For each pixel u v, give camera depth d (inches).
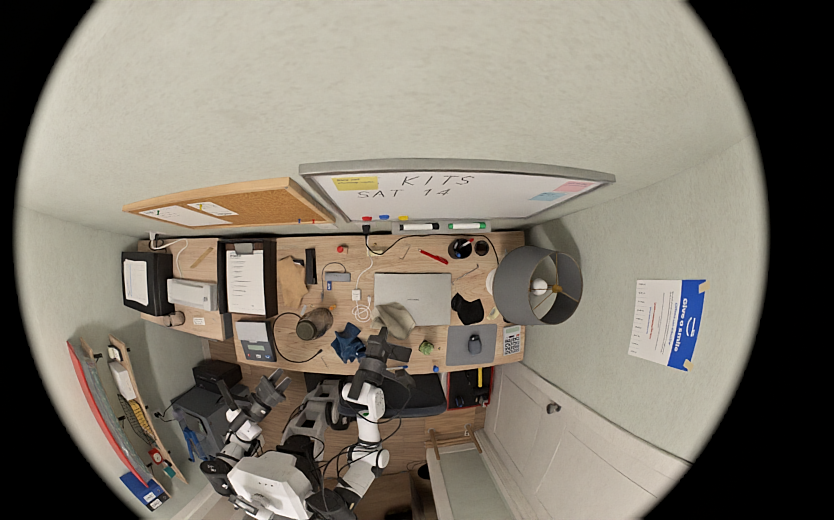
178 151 10.57
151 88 5.08
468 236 44.18
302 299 43.02
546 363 35.81
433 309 41.99
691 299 8.97
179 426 39.49
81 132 3.68
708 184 6.51
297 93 8.30
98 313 23.85
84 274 20.87
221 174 15.11
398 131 11.86
